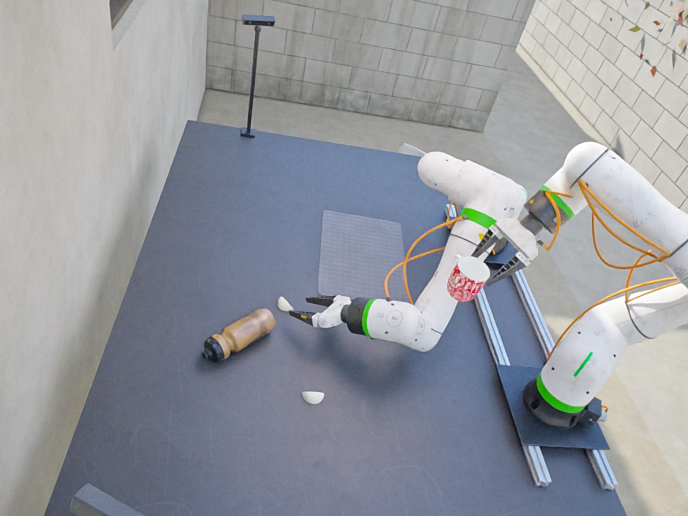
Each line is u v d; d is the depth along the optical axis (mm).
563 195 1225
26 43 1025
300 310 1581
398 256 1867
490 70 4646
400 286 1750
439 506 1216
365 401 1387
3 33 932
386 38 4386
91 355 1724
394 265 1825
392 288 1735
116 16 1771
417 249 1925
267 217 1883
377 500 1196
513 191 1443
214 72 4451
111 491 1095
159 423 1225
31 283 1166
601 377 1279
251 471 1186
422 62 4546
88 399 1234
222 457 1196
